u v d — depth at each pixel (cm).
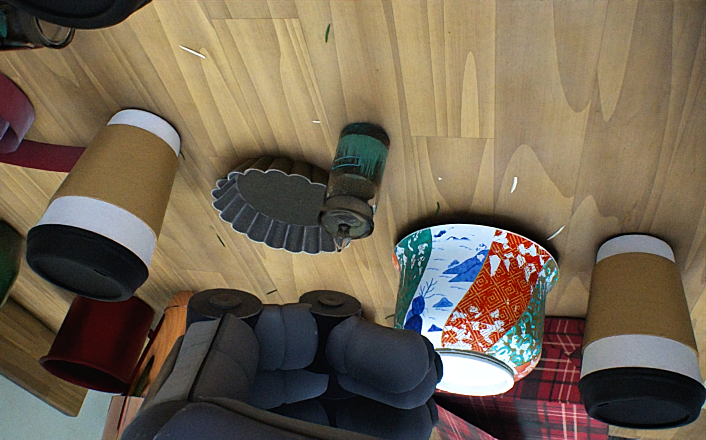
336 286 55.4
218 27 33.5
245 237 51.3
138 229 36.3
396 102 35.5
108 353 61.8
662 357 35.4
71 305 65.1
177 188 47.2
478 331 39.0
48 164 44.5
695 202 37.7
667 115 32.7
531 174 38.4
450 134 36.9
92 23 19.5
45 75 39.4
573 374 49.3
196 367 10.1
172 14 33.4
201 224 50.9
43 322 77.9
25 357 75.4
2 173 50.2
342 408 15.0
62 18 19.7
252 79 36.2
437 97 34.6
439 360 13.9
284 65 34.8
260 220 47.7
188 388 9.4
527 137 35.9
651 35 29.0
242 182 44.6
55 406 82.0
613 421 38.9
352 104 36.3
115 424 54.3
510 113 34.6
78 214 34.8
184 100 38.8
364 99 35.8
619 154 35.6
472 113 35.1
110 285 36.5
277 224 48.1
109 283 36.3
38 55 38.0
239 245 52.6
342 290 55.9
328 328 12.6
